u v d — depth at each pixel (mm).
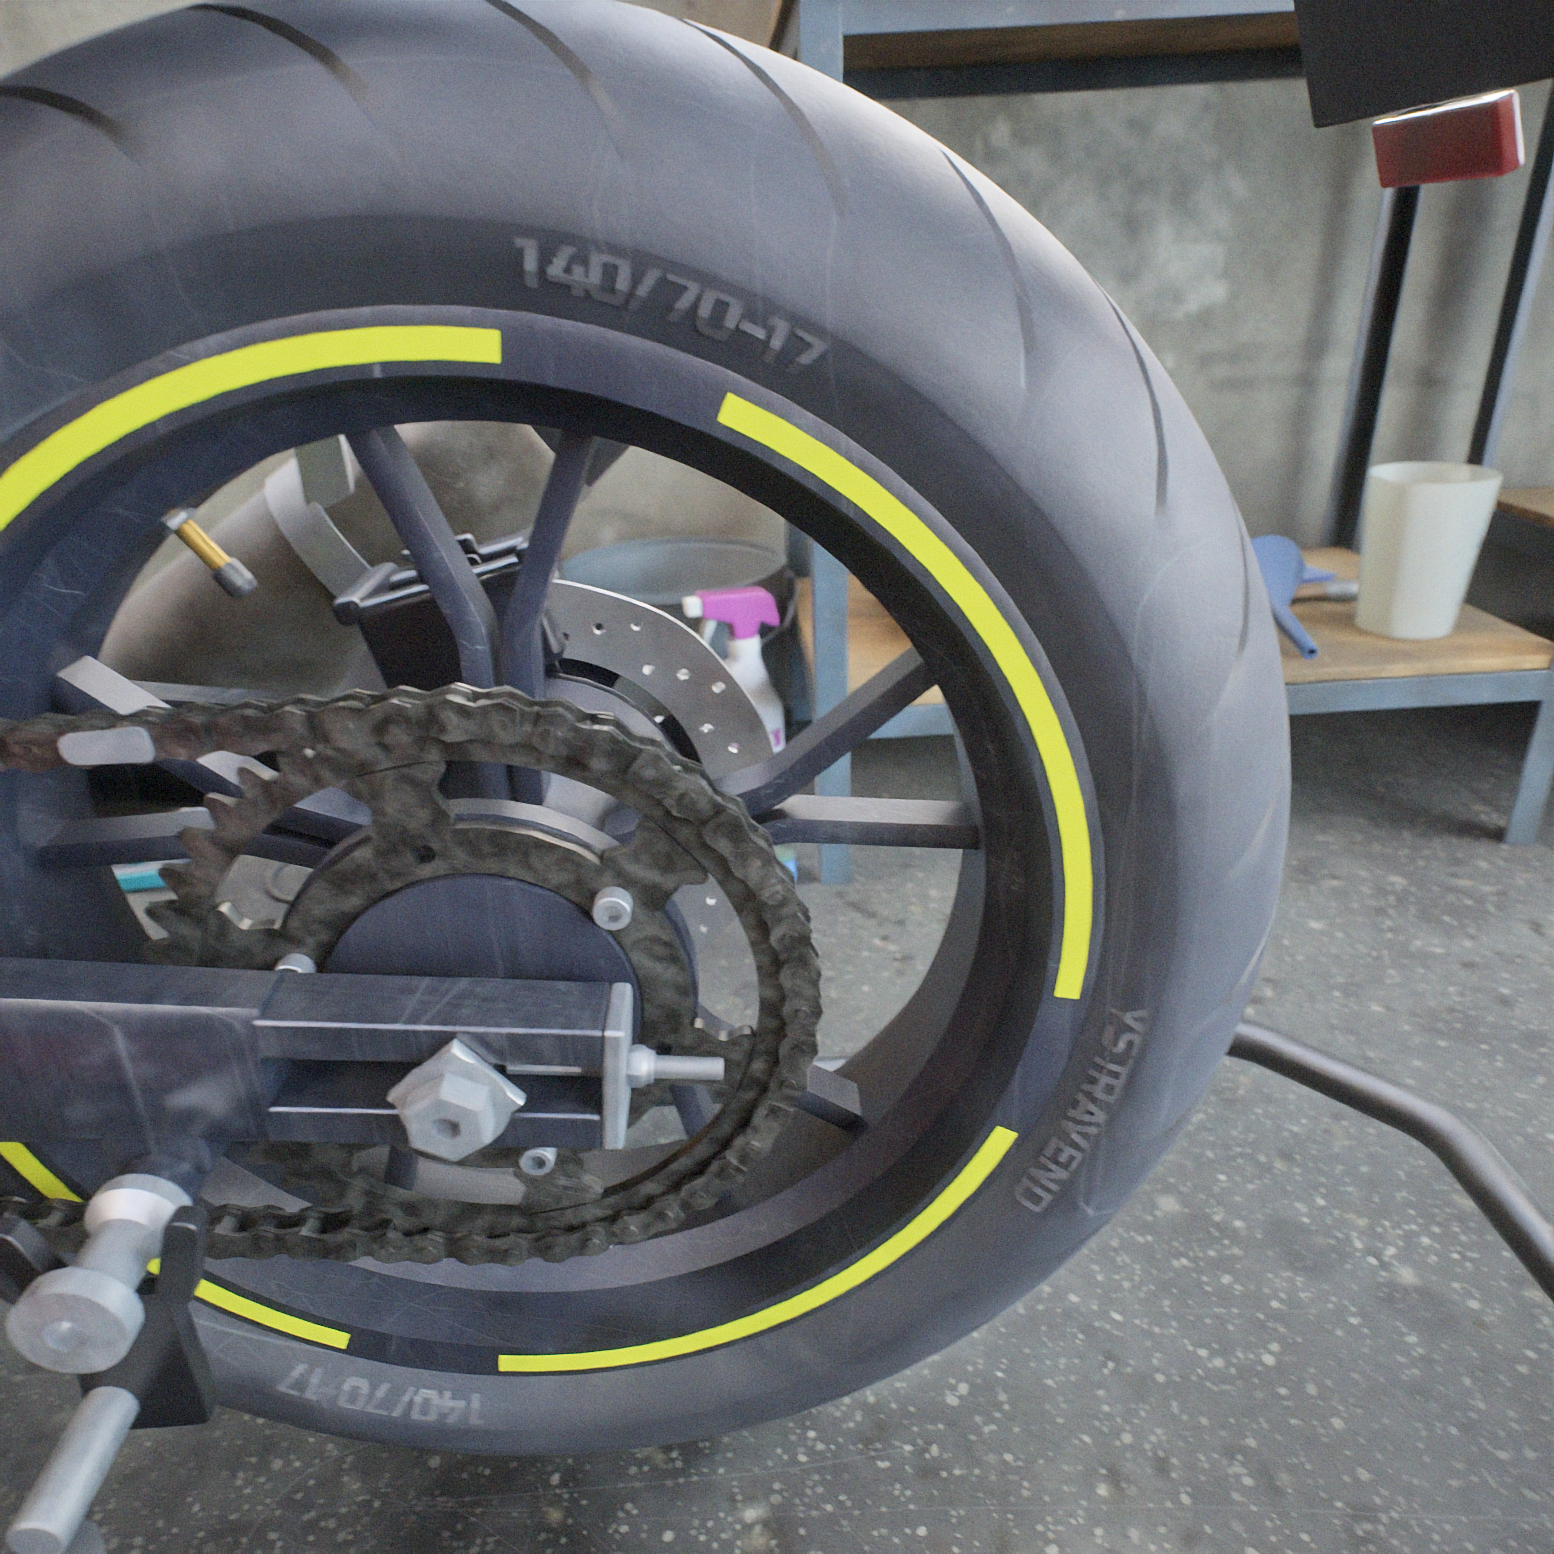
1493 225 1358
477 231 312
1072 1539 557
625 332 333
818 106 327
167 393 335
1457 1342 646
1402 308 1391
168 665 605
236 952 382
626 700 514
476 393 366
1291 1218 729
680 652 509
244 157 305
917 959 1006
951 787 1320
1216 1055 457
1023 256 341
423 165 305
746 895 378
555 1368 514
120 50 316
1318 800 1251
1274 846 423
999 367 333
